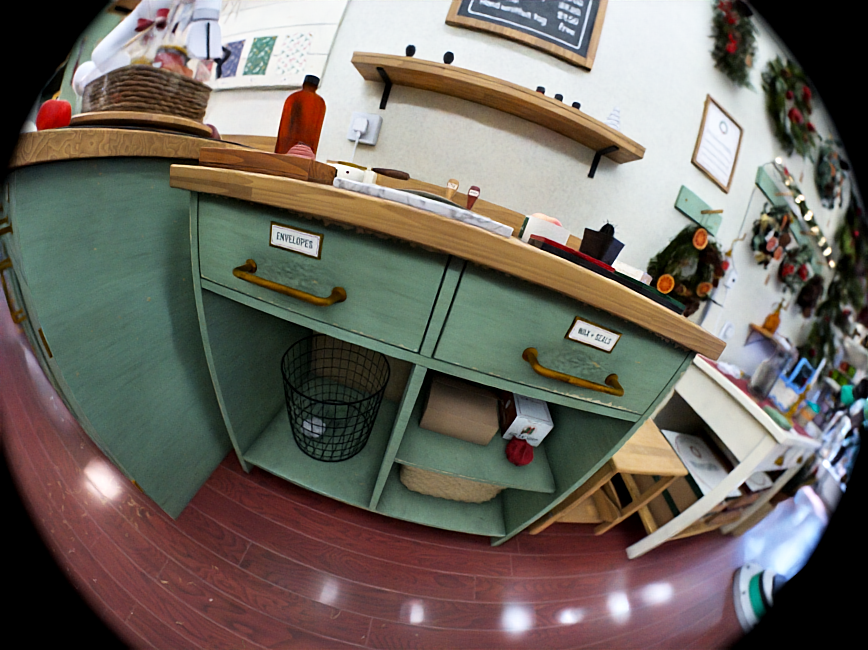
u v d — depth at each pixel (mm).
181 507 410
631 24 350
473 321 307
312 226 279
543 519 646
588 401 346
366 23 461
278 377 703
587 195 611
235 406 508
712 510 500
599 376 320
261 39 460
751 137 381
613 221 628
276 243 291
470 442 564
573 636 349
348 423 807
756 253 499
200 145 292
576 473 447
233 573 351
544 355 316
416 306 308
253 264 306
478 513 630
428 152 621
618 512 629
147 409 326
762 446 327
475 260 247
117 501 310
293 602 352
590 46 409
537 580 523
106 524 240
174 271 350
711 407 556
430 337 325
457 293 295
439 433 566
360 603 402
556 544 642
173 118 245
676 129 468
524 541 646
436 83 490
